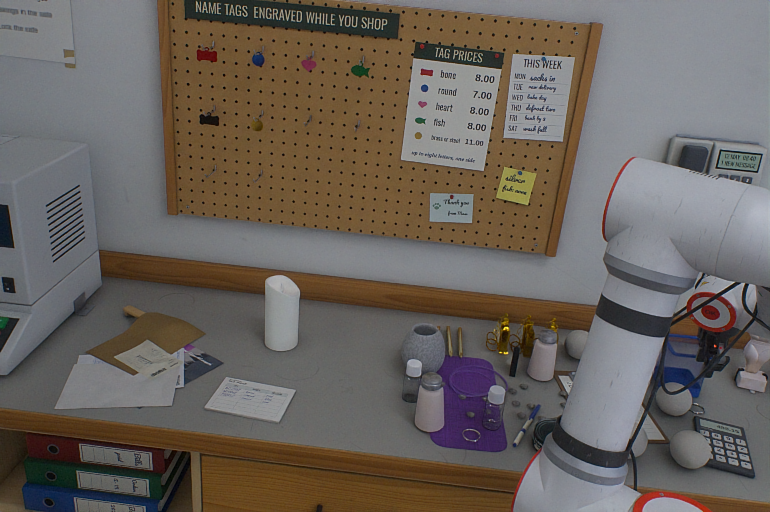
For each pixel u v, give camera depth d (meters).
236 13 1.442
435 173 1.552
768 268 0.761
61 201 1.445
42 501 1.398
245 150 1.567
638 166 0.842
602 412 0.873
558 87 1.452
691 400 1.374
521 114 1.481
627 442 0.900
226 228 1.675
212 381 1.370
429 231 1.610
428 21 1.421
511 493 1.240
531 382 1.464
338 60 1.468
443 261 1.663
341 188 1.585
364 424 1.286
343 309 1.690
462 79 1.462
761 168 1.469
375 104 1.500
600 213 1.581
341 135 1.534
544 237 1.593
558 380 1.475
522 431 1.293
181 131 1.561
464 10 1.427
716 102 1.460
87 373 1.357
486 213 1.580
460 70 1.455
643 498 0.887
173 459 1.452
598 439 0.880
